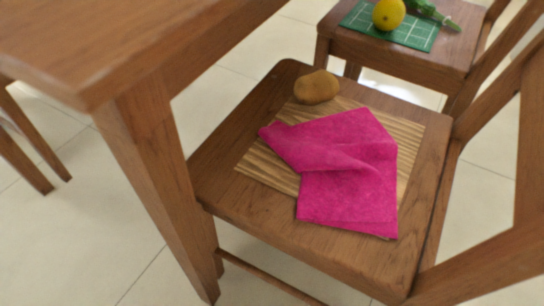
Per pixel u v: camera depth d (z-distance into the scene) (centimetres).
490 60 69.6
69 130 117.7
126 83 20.8
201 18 24.8
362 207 48.9
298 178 52.3
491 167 114.0
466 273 32.9
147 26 22.3
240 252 90.8
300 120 60.8
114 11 23.5
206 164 53.7
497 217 101.0
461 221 99.7
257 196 50.1
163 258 88.8
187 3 24.7
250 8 39.4
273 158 54.8
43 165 107.2
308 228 47.0
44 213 96.0
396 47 78.7
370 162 54.7
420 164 55.4
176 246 52.3
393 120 61.8
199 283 66.2
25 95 128.8
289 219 47.8
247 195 50.2
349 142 57.5
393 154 55.5
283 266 88.8
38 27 21.8
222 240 92.9
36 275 84.4
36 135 87.5
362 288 47.8
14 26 21.8
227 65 146.3
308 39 162.9
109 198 100.2
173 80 32.3
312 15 178.9
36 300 80.5
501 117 131.1
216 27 35.0
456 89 78.0
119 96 26.4
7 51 19.9
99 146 113.4
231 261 71.4
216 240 70.6
